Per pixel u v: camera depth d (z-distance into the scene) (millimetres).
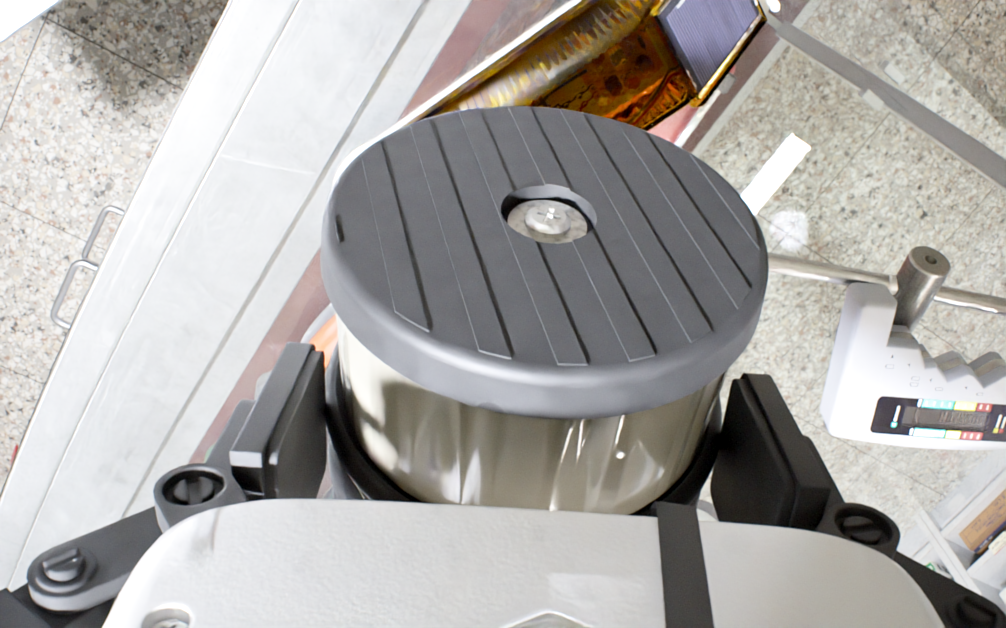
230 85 299
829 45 741
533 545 102
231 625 88
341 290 139
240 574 94
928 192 1511
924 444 353
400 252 143
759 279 147
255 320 357
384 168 161
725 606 95
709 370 137
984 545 1872
